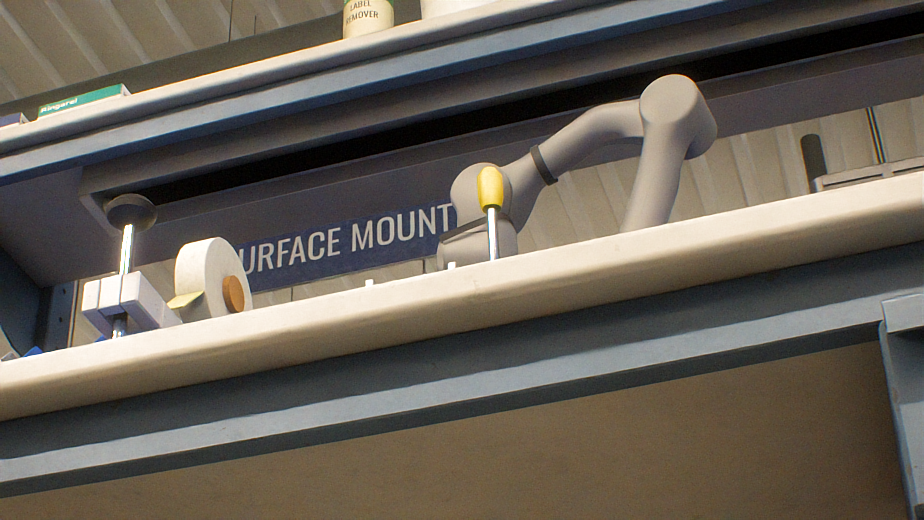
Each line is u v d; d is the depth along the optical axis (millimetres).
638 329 1093
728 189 7157
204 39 6339
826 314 1047
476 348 1131
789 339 1048
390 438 1274
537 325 1124
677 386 1210
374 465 1312
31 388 1211
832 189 1144
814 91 1973
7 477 1216
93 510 1383
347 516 1390
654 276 1087
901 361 989
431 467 1315
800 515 1401
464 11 1884
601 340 1099
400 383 1138
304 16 6236
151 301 1499
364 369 1155
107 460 1191
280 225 2207
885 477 1343
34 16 6212
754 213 1065
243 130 2022
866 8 1785
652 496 1364
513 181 1711
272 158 2029
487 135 2001
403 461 1306
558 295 1106
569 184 7084
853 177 1141
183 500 1365
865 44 1821
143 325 1503
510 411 1239
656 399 1226
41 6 6109
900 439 981
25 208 2171
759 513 1396
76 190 2138
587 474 1328
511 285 1104
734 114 2012
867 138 6820
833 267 1064
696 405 1234
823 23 1835
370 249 4227
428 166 2101
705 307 1083
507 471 1322
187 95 1980
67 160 2018
